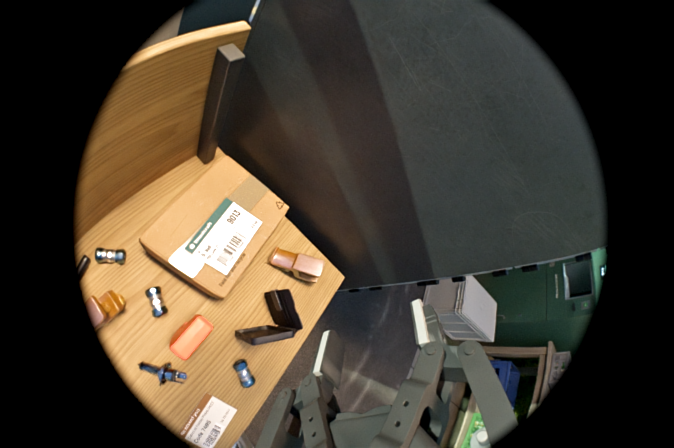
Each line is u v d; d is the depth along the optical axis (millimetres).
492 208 340
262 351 483
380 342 1755
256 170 593
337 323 1597
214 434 377
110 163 294
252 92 428
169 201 461
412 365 1871
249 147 545
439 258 467
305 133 431
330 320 1574
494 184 315
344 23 275
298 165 499
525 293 2073
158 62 229
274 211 499
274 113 437
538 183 281
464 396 2145
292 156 490
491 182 316
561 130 229
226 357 440
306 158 473
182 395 375
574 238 294
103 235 374
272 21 315
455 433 1934
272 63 365
